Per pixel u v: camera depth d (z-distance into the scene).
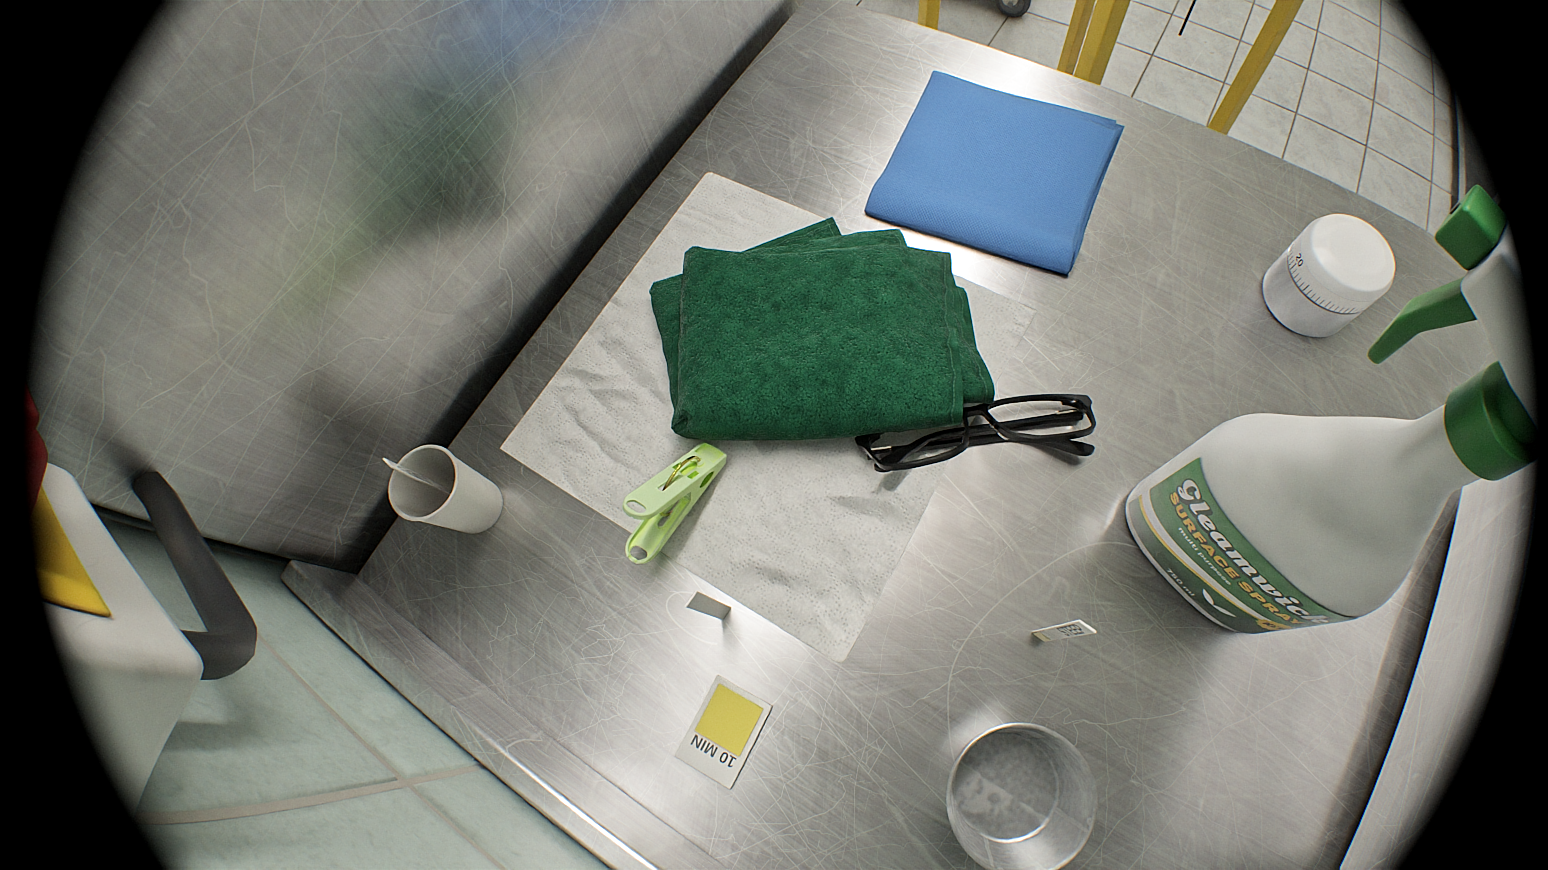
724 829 0.344
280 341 0.312
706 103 0.532
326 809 0.207
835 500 0.399
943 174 0.465
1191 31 1.652
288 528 0.366
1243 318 0.409
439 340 0.408
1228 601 0.313
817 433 0.391
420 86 0.313
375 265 0.342
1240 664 0.340
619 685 0.377
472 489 0.385
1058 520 0.380
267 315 0.299
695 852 0.331
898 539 0.386
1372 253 0.348
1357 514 0.215
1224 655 0.343
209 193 0.248
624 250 0.484
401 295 0.366
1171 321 0.414
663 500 0.359
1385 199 1.410
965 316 0.426
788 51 0.537
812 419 0.387
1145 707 0.339
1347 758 0.314
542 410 0.444
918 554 0.383
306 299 0.314
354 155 0.301
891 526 0.390
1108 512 0.378
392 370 0.386
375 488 0.416
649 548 0.387
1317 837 0.302
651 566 0.399
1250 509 0.261
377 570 0.419
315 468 0.366
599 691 0.377
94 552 0.140
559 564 0.406
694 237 0.479
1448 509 0.350
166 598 0.257
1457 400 0.168
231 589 0.230
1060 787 0.328
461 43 0.320
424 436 0.435
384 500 0.428
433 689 0.329
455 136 0.346
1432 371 0.380
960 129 0.480
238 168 0.255
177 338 0.263
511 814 0.289
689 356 0.409
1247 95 0.916
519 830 0.279
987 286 0.438
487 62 0.340
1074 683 0.349
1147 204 0.446
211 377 0.286
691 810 0.349
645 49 0.440
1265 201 0.437
